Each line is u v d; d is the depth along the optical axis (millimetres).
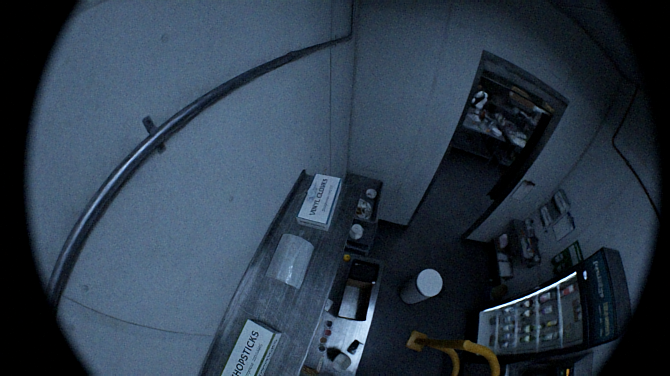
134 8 70
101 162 110
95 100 79
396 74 1286
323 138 1095
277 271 493
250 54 359
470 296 1940
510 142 3212
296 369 370
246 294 524
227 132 380
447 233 2668
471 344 841
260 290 542
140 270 180
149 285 195
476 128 3424
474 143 4122
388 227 2747
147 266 198
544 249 1281
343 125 1501
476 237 2356
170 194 255
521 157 1471
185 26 172
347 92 1355
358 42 1182
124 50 93
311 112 828
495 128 3435
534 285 1229
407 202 2266
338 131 1394
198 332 313
